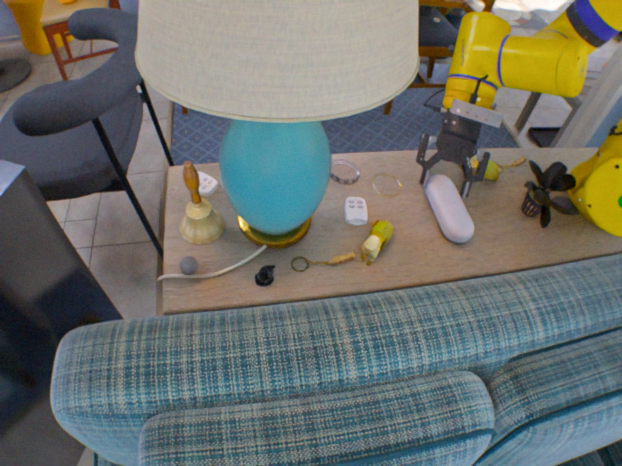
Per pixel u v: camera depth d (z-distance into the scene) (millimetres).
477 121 673
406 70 401
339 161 839
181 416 475
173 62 352
